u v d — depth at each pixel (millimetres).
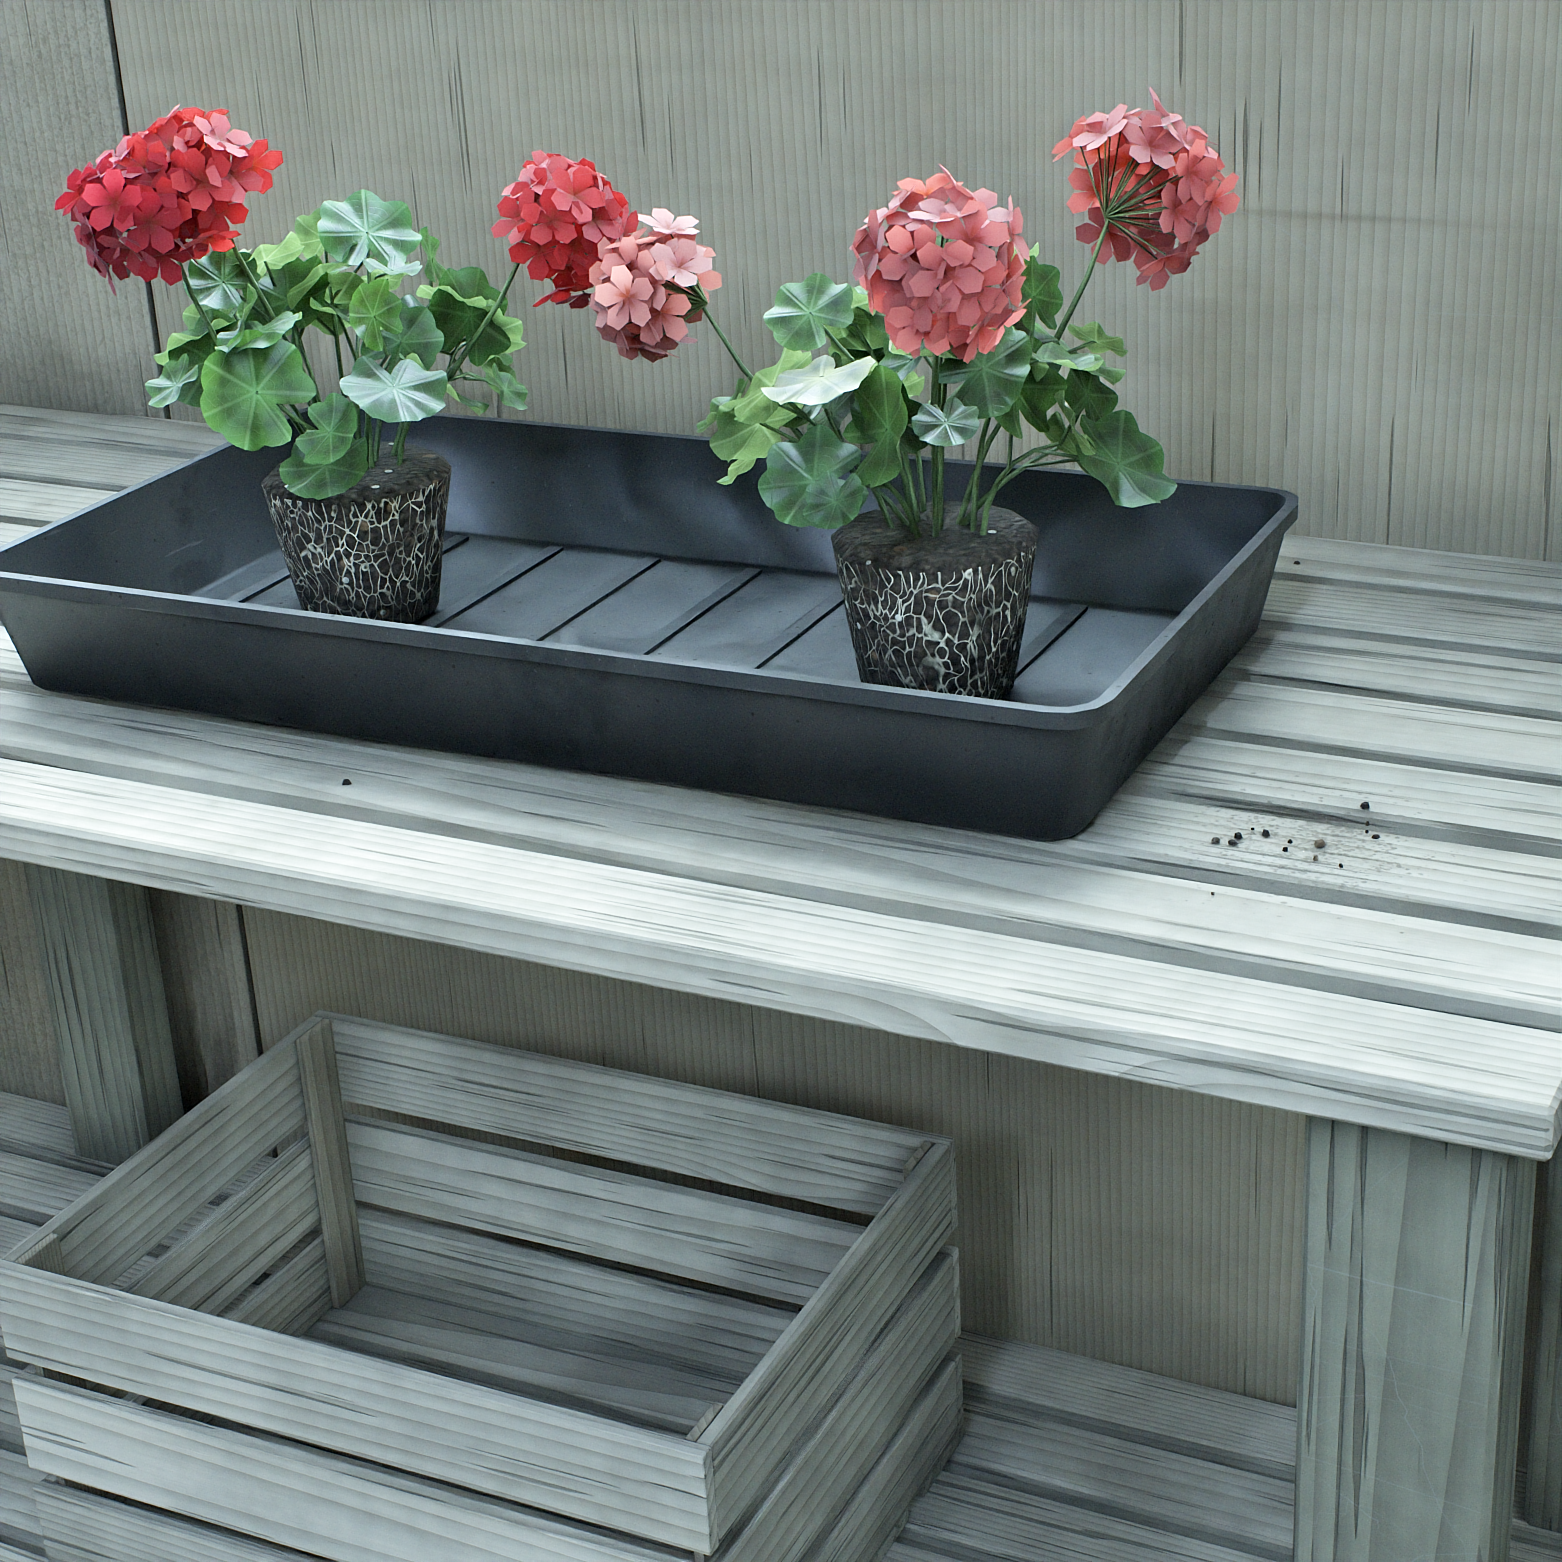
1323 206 1323
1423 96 1282
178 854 1080
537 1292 1655
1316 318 1346
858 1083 1661
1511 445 1326
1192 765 1107
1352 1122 882
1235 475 1397
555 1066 1578
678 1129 1555
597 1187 1600
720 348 1507
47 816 1117
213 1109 1556
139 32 1605
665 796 1105
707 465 1355
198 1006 1901
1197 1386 1594
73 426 1668
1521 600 1272
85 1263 1469
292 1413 1350
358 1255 1705
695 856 1050
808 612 1289
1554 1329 1415
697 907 1009
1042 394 1123
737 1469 1274
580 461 1387
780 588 1323
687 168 1474
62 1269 1443
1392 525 1369
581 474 1388
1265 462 1387
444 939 1032
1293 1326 1583
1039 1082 1599
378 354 1233
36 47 1644
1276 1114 1533
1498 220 1288
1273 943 960
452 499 1425
